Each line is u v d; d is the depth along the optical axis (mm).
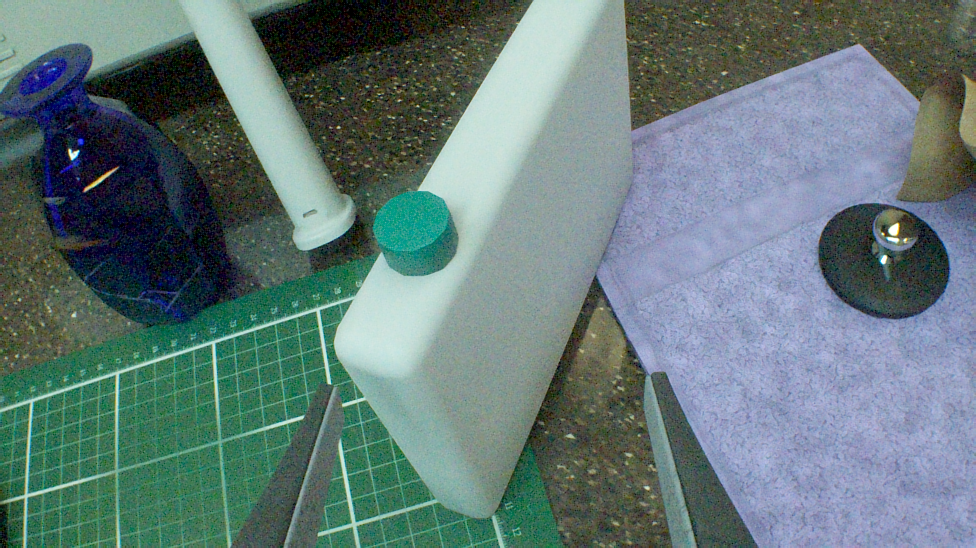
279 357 319
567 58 222
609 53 256
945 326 276
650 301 305
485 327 207
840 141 338
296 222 332
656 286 309
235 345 326
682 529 127
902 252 274
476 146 203
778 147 342
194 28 290
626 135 304
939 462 246
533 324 247
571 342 305
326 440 155
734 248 314
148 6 339
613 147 289
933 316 279
